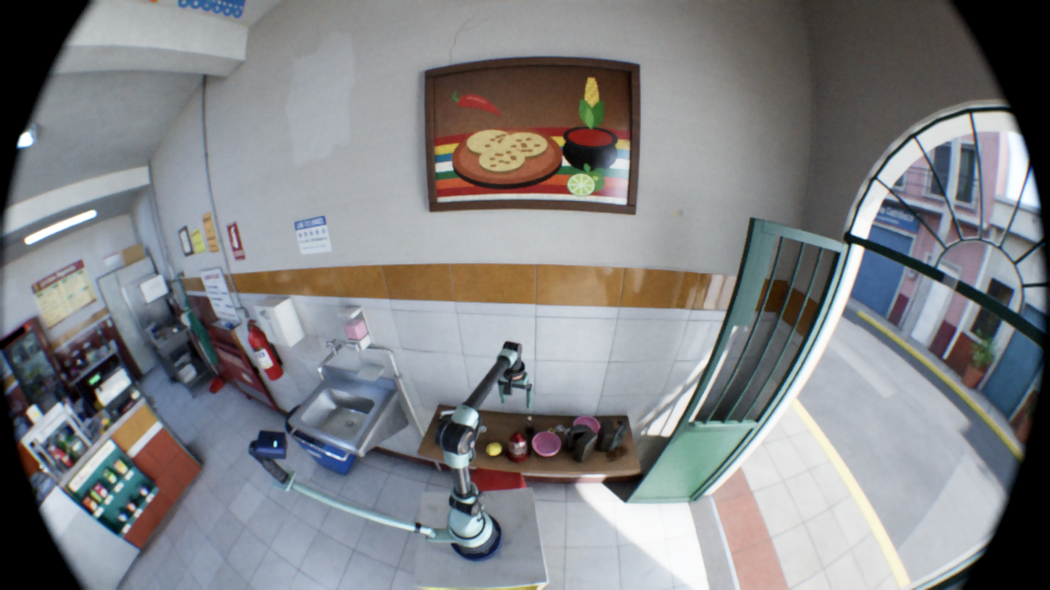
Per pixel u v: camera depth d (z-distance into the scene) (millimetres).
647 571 860
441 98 629
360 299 998
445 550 572
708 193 673
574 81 576
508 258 860
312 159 740
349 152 728
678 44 464
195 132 617
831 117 351
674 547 953
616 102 590
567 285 872
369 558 902
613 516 1235
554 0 451
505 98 621
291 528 893
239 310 1148
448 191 767
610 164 679
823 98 350
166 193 823
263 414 1712
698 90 526
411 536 1099
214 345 1457
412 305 977
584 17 473
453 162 723
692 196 689
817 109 398
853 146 306
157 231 1040
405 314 1001
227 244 974
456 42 544
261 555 623
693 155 629
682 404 1076
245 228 909
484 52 559
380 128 688
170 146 628
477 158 713
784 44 333
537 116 639
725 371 966
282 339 1031
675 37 454
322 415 1101
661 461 1026
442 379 1142
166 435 655
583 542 1101
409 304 977
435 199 774
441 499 749
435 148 706
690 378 999
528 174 722
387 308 999
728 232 716
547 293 893
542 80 585
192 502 609
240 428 1465
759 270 576
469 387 1145
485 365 1070
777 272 738
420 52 560
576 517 1262
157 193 823
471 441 437
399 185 778
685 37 445
